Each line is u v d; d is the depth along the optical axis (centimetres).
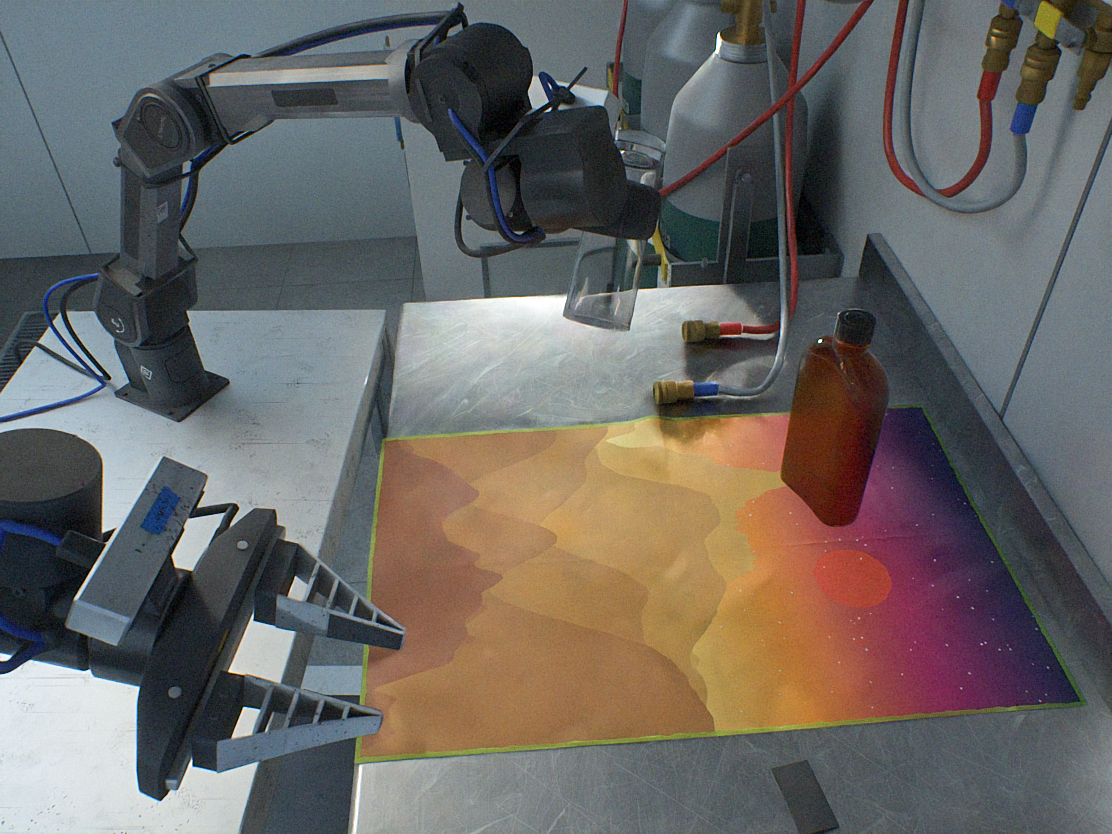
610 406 104.7
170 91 73.4
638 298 120.5
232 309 281.7
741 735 74.4
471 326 116.7
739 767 72.4
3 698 77.9
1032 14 72.9
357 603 52.5
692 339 112.5
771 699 76.6
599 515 92.2
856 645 80.3
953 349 101.2
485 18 191.3
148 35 264.7
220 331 116.3
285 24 265.3
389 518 92.6
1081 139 77.3
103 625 41.2
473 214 68.2
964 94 96.3
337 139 288.2
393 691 77.9
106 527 92.0
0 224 298.7
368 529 214.0
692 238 138.5
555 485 95.5
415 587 86.0
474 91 60.5
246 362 111.4
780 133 126.5
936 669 78.4
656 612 83.3
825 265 135.8
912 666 78.7
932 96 103.5
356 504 220.0
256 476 96.9
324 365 110.7
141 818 69.9
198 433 102.1
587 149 61.7
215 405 105.6
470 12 190.3
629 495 94.2
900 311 110.7
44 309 100.3
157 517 44.4
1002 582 85.0
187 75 73.9
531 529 91.1
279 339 114.8
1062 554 80.4
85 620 41.1
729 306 118.7
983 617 82.2
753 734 74.4
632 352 112.0
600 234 73.8
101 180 291.5
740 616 82.8
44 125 279.1
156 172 79.2
